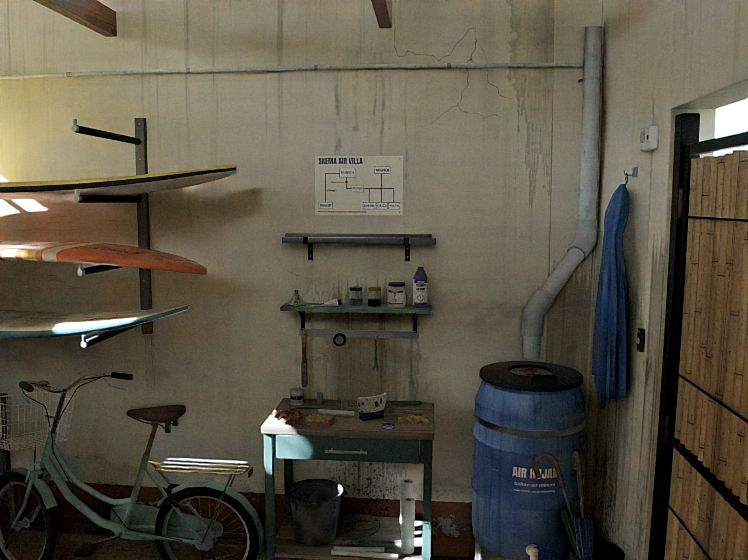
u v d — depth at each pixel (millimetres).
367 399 2898
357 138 3080
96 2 2922
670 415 2125
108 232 3247
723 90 1724
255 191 3154
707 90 1797
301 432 2802
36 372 3373
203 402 3305
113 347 3316
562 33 2939
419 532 3098
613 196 2467
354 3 3008
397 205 3095
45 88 3191
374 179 3090
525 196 3040
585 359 3102
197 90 3123
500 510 2674
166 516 2950
